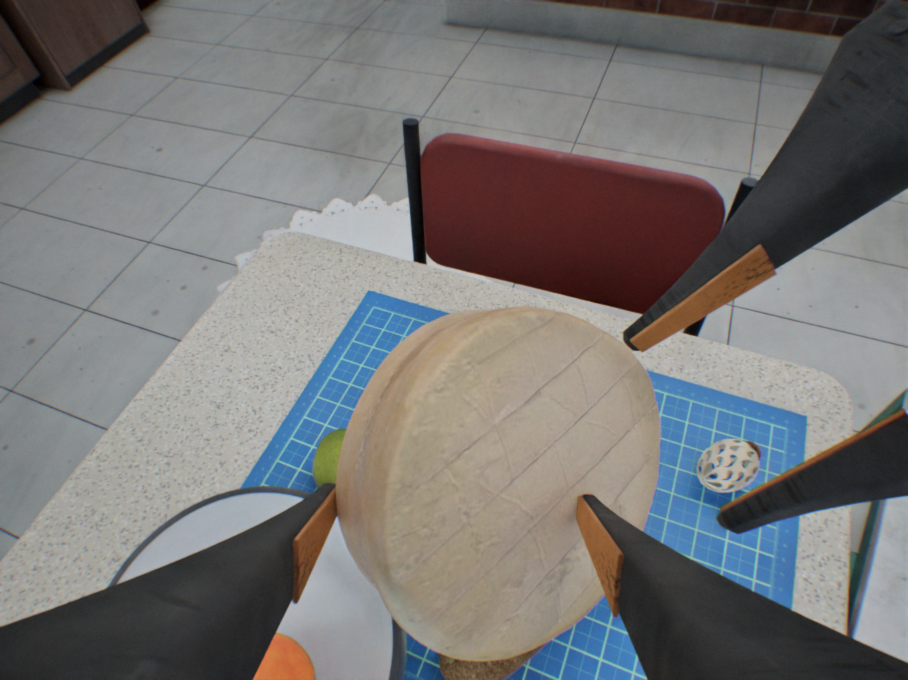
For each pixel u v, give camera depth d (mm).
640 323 155
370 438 134
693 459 522
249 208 1927
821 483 109
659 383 572
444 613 135
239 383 605
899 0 135
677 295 149
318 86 2369
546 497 150
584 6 2331
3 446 1432
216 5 2917
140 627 77
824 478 109
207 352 632
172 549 448
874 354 1445
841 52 141
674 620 90
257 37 2670
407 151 738
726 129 2038
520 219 743
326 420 569
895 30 131
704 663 78
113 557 502
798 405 552
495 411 138
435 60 2439
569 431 154
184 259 1799
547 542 152
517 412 143
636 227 690
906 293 1555
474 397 134
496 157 694
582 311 636
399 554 126
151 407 594
